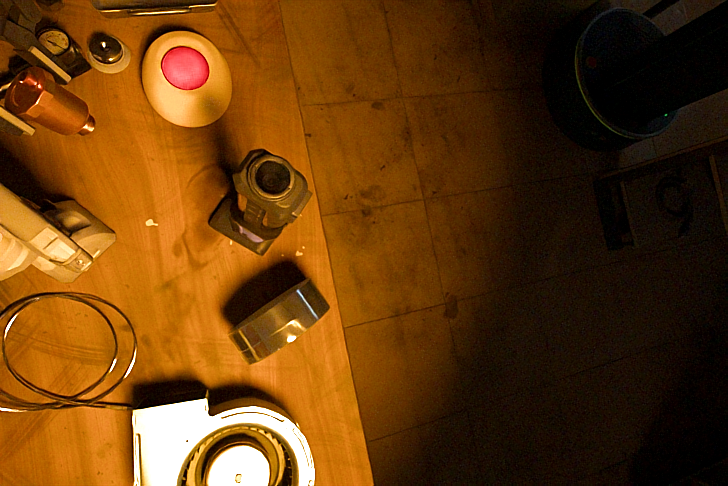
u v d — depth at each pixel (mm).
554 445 1795
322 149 1634
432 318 1695
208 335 658
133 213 645
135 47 668
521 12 1752
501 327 1778
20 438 579
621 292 1973
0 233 424
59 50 593
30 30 359
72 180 626
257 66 720
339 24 1704
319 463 686
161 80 610
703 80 1484
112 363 613
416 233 1710
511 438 1741
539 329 1829
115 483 605
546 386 1812
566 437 1817
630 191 1837
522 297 1821
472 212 1792
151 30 678
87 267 461
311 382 695
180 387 640
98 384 606
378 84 1727
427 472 1627
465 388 1706
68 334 606
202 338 655
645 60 1552
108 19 661
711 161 1503
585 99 1729
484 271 1781
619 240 1935
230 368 662
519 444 1749
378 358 1616
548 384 1816
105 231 609
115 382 617
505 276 1807
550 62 1881
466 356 1720
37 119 378
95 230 589
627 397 1925
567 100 1796
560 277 1885
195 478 611
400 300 1664
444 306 1714
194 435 567
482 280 1774
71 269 430
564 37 2023
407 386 1638
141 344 631
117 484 605
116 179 643
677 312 2056
